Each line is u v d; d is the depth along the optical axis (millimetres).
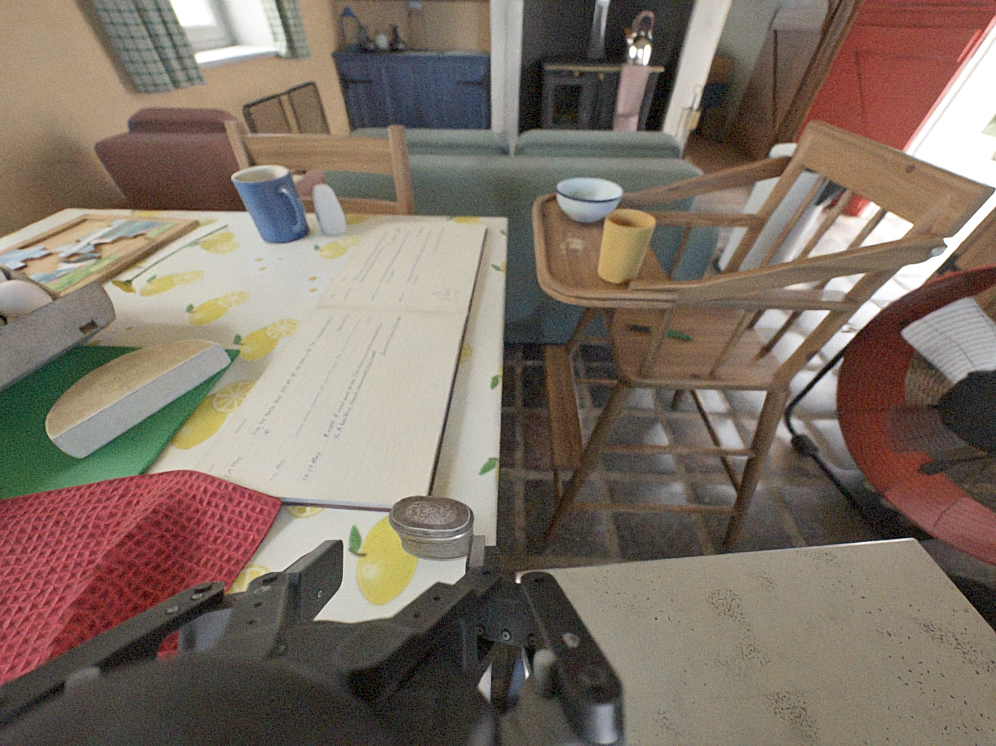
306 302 486
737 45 4080
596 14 2517
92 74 1134
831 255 482
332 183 998
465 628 105
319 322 440
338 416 339
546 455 1202
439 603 100
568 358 1066
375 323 439
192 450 323
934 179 466
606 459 1193
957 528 907
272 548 265
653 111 2953
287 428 329
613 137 1040
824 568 264
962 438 815
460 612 103
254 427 329
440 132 1053
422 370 383
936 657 228
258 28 1987
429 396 357
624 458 1196
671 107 2669
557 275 562
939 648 232
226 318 459
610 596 251
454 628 105
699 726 205
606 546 1000
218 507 279
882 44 2328
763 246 1817
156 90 1254
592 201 641
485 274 541
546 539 993
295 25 1946
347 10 2561
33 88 995
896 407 1073
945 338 875
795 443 1206
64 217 671
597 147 1039
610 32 2714
